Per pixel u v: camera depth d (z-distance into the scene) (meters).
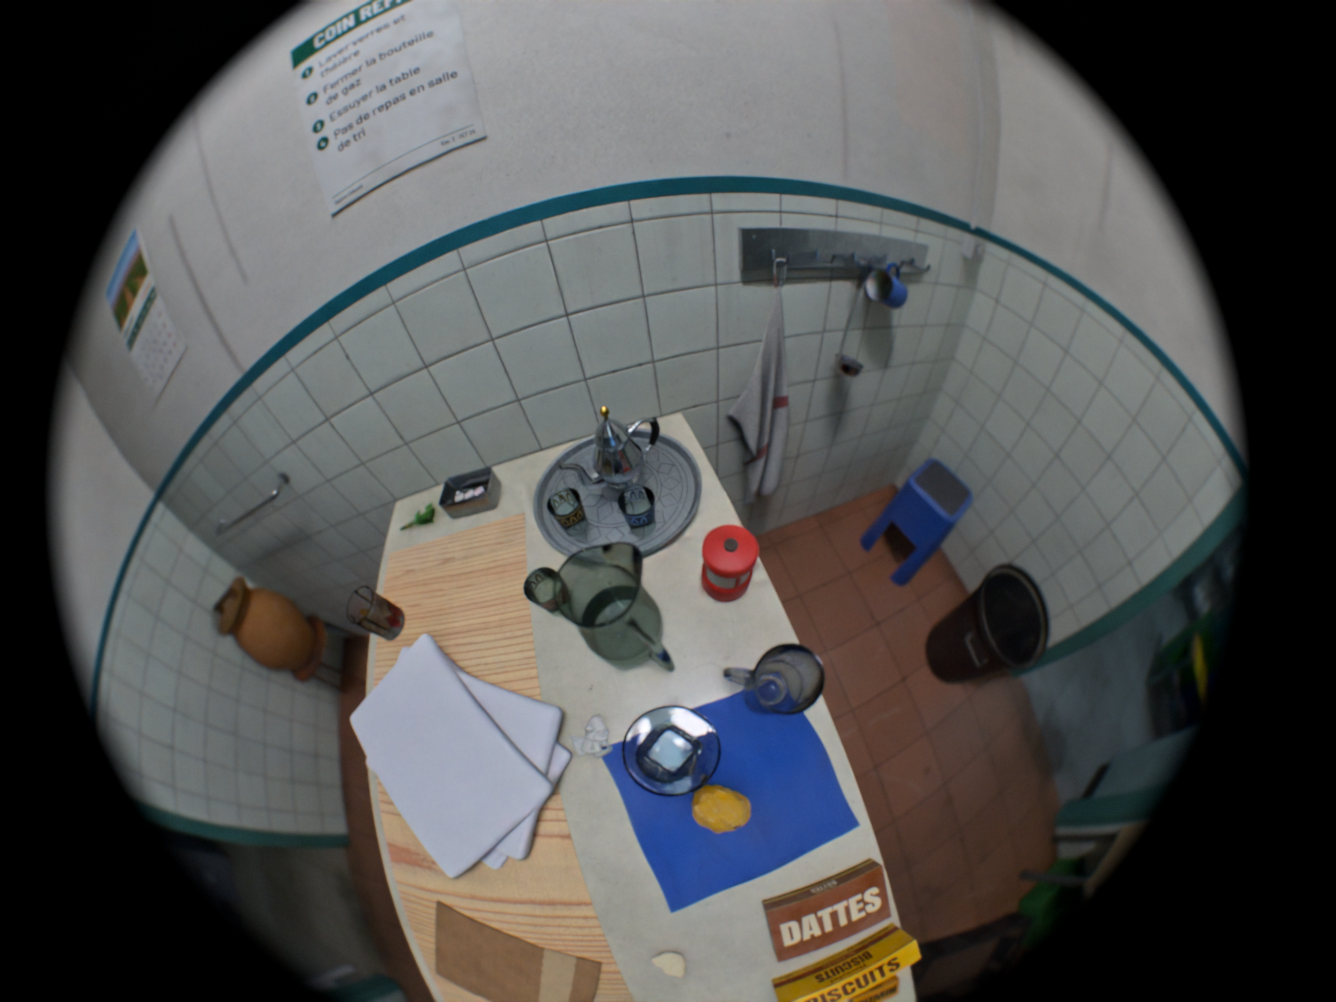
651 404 0.778
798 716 0.374
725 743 0.370
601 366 0.672
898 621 1.050
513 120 0.278
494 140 0.296
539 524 0.626
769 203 0.466
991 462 0.837
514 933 0.169
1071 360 0.394
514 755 0.332
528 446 0.773
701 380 0.760
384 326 0.459
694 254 0.532
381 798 0.304
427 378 0.569
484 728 0.355
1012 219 0.371
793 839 0.259
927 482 0.939
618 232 0.474
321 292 0.356
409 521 0.707
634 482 0.673
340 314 0.401
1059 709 0.507
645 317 0.613
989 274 0.571
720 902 0.211
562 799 0.336
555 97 0.263
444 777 0.304
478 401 0.647
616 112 0.306
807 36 0.163
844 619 1.111
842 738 0.837
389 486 0.725
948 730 0.719
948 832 0.447
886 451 1.213
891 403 0.990
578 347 0.626
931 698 0.823
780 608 0.483
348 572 0.914
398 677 0.402
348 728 0.950
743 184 0.433
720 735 0.378
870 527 1.235
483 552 0.622
